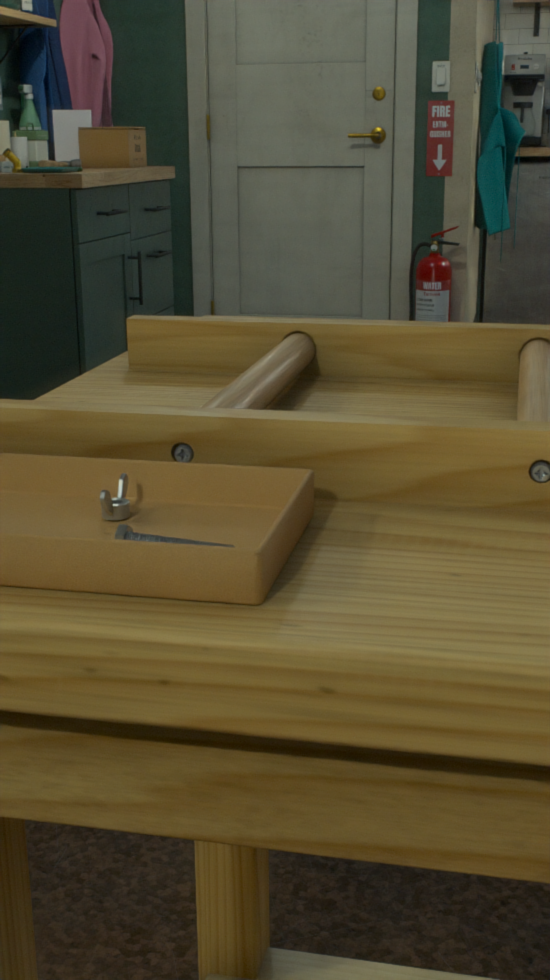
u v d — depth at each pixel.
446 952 1.412
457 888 1.533
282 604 0.421
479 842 0.434
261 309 4.953
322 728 0.394
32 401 0.579
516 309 5.869
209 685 0.398
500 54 4.964
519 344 0.792
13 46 3.974
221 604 0.421
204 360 0.844
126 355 0.913
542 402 0.602
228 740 0.445
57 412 0.561
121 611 0.416
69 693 0.411
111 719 0.411
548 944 1.425
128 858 1.602
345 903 1.504
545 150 5.593
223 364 0.841
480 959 1.400
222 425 0.544
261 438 0.542
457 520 0.512
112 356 3.552
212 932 1.107
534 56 5.607
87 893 1.528
